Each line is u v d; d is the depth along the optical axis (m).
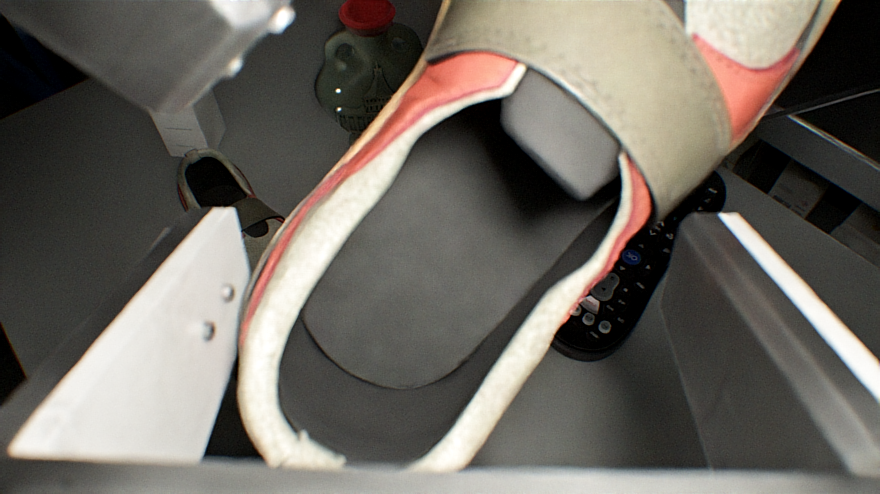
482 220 0.119
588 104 0.073
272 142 0.516
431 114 0.086
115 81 0.058
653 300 0.421
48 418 0.057
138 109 0.543
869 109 0.447
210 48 0.053
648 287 0.401
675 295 0.098
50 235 0.460
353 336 0.126
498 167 0.117
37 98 0.626
